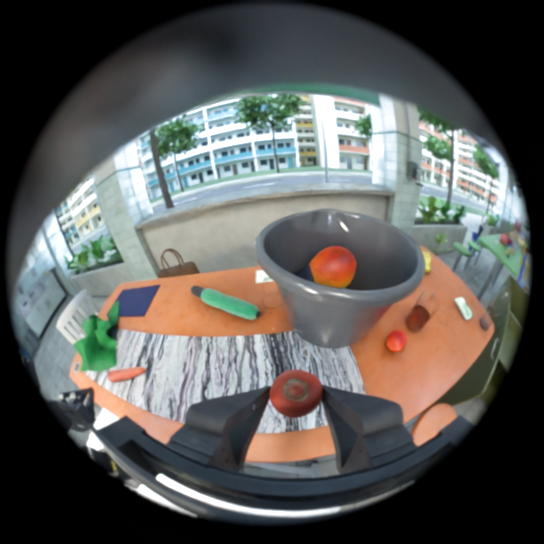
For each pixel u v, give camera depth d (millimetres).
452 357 184
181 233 1417
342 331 252
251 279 607
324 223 451
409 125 705
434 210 1258
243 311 436
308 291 189
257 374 314
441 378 163
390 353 287
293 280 202
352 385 252
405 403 169
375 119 977
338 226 441
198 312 494
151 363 327
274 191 1251
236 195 1329
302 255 468
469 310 237
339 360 311
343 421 59
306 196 1292
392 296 155
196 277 659
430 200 1246
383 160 1157
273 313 465
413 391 182
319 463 360
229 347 380
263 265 246
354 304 167
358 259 434
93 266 1808
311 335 307
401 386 207
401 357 266
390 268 324
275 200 1306
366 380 254
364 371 273
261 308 486
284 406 75
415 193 1127
